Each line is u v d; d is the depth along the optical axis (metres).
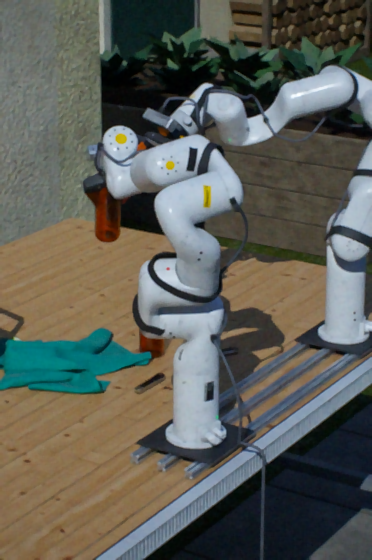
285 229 7.052
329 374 3.450
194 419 3.048
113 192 3.121
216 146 2.872
